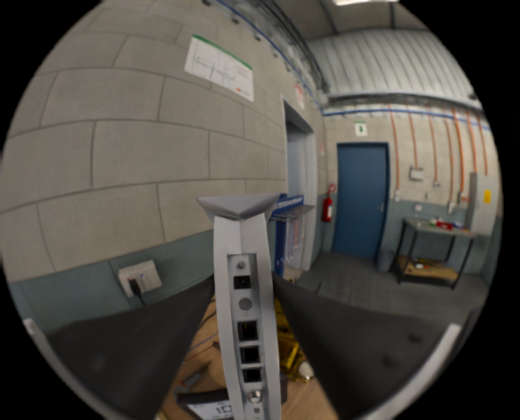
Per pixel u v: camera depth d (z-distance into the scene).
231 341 0.059
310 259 1.882
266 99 0.705
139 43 0.147
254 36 0.521
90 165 0.191
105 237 0.241
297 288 0.061
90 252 0.201
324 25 0.887
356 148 1.803
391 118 1.149
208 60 0.370
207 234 0.515
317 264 2.061
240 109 0.562
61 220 0.133
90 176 0.196
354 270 1.690
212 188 0.512
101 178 0.223
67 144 0.121
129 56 0.153
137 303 0.298
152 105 0.286
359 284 1.366
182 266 0.438
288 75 0.931
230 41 0.410
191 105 0.385
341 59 1.263
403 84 0.717
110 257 0.249
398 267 1.365
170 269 0.402
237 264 0.086
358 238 2.019
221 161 0.528
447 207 0.669
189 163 0.427
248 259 0.088
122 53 0.129
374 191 1.726
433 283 0.643
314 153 1.595
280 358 0.220
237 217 0.103
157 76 0.259
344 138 1.831
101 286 0.213
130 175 0.288
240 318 0.070
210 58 0.373
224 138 0.522
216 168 0.514
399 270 1.290
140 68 0.204
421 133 0.829
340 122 1.796
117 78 0.166
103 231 0.237
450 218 0.621
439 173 0.733
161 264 0.377
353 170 1.929
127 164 0.275
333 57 1.356
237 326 0.074
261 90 0.660
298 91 1.108
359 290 1.262
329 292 1.388
